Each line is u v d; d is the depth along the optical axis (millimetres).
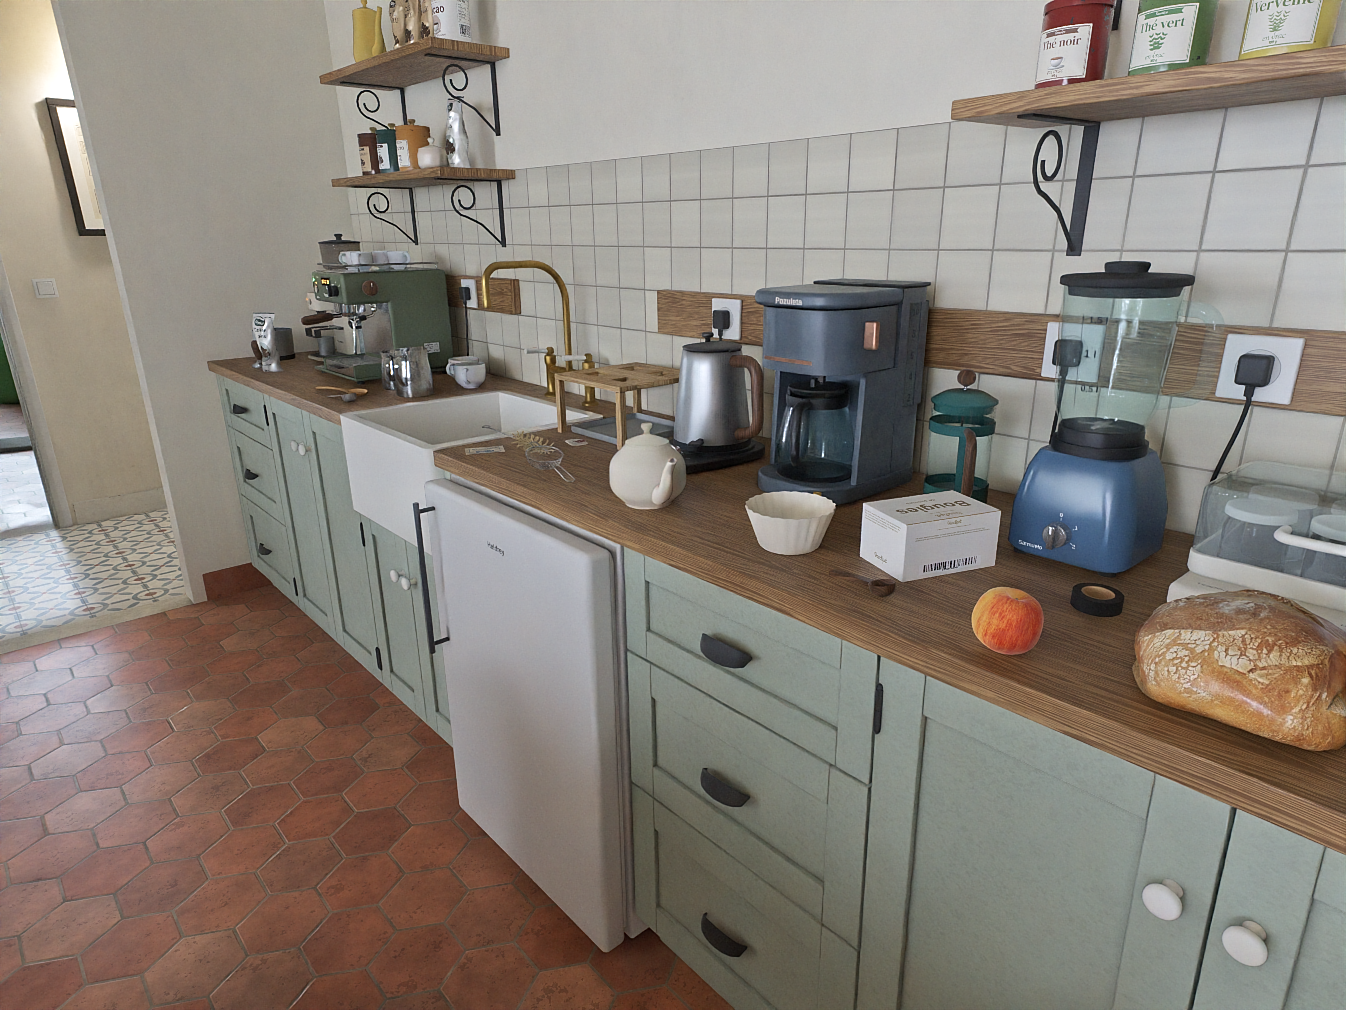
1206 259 1166
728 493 1479
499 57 2276
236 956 1666
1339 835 676
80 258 3891
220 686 2641
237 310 3091
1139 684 834
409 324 2611
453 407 2321
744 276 1805
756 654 1195
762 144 1692
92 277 3935
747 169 1735
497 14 2284
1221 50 1115
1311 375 1081
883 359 1363
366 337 2744
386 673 2400
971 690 902
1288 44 938
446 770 2212
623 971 1613
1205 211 1155
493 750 1781
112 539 3916
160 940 1708
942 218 1438
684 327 1936
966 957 1028
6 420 6401
